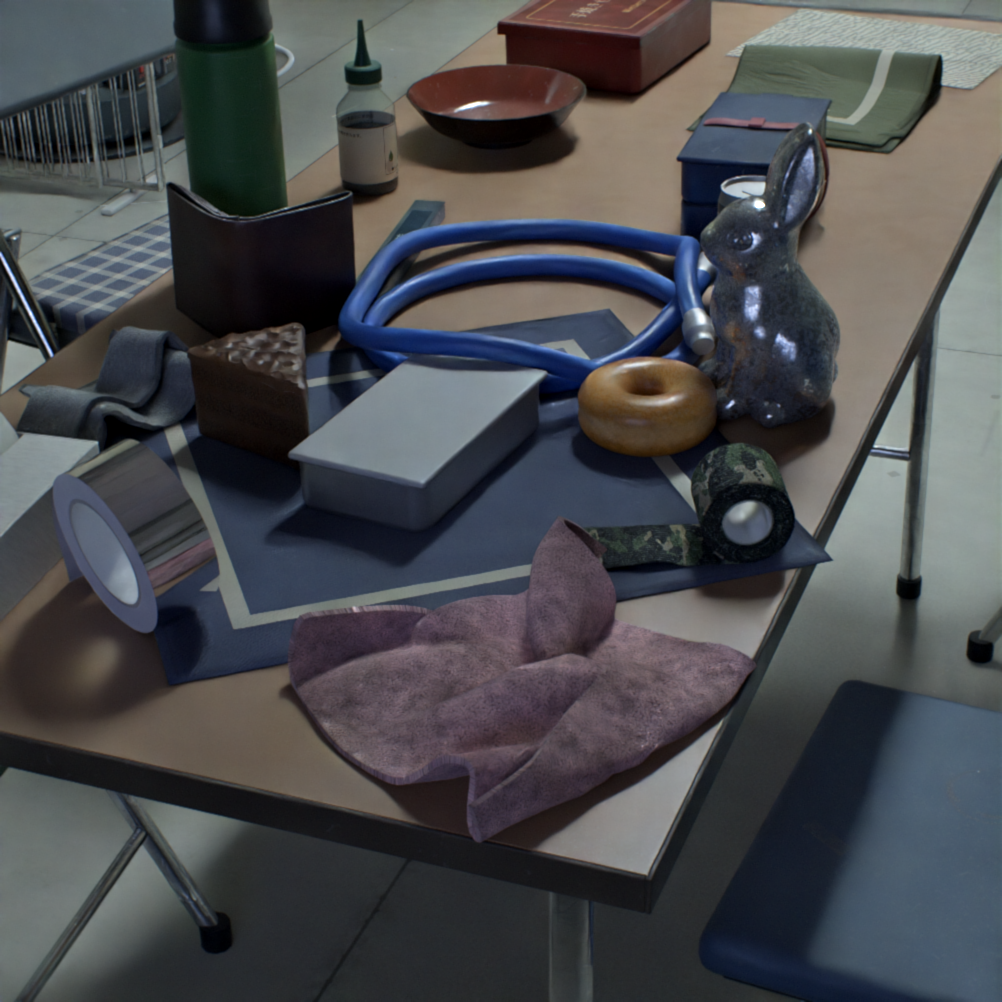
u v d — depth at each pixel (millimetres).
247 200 1560
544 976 1905
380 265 1544
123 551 1174
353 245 1508
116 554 1171
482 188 1782
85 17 2205
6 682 1114
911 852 1349
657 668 1092
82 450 1249
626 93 2004
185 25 1502
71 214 3729
